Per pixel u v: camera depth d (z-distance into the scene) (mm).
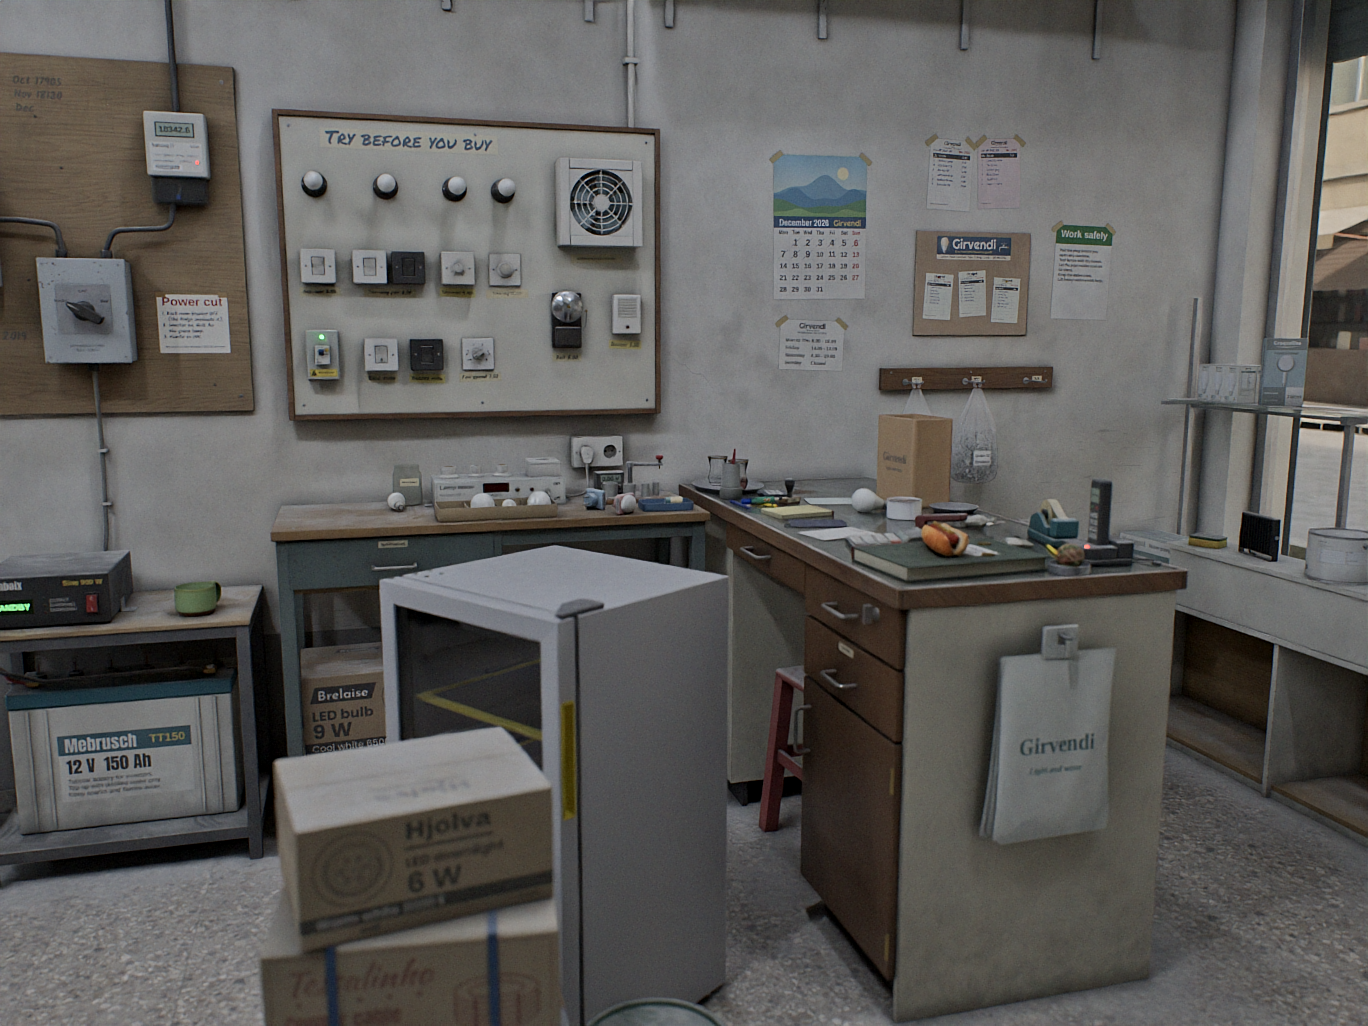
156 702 2821
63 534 2983
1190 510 3958
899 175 3468
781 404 3478
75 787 2800
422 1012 1410
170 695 2825
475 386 3160
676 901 2140
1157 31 3632
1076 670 2121
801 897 2665
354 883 1377
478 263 3111
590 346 3232
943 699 2098
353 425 3141
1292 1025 2185
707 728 2158
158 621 2739
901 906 2143
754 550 2803
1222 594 3361
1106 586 2153
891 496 3031
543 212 3137
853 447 3567
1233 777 3374
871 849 2214
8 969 2369
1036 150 3581
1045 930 2245
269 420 3078
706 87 3263
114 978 2335
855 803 2279
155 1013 2216
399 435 3179
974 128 3511
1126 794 2248
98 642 2674
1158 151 3701
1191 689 3975
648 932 2085
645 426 3371
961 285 3573
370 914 1392
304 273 2953
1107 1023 2188
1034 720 2107
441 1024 1417
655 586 2071
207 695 2853
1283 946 2462
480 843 1439
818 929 2524
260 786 3081
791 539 2523
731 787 3261
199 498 3060
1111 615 2171
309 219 2975
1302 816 3116
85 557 2875
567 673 1850
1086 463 3812
